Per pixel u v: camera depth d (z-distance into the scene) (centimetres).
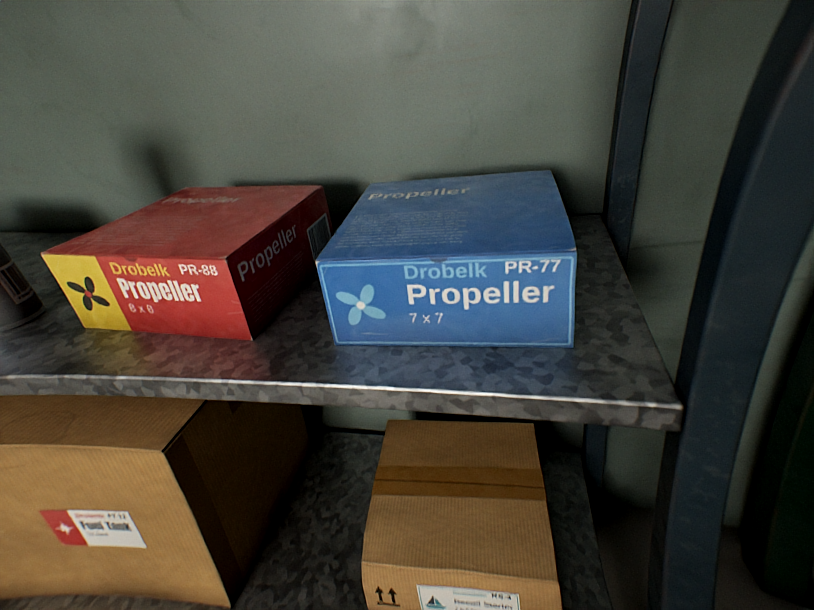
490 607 58.9
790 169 24.8
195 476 60.4
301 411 87.1
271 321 49.0
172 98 68.8
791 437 65.4
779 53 24.0
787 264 26.9
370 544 61.1
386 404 38.7
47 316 56.2
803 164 24.6
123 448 56.3
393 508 64.9
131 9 64.2
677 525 38.2
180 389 43.1
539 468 67.7
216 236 47.0
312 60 62.1
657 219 63.0
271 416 76.8
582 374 36.4
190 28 63.6
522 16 55.1
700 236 63.0
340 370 40.4
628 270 67.2
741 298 28.3
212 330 47.1
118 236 50.4
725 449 33.7
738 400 31.6
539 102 58.9
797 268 63.0
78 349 49.0
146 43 65.9
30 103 74.2
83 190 80.1
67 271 48.8
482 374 37.7
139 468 57.6
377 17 58.1
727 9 52.2
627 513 88.5
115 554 68.2
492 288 37.7
